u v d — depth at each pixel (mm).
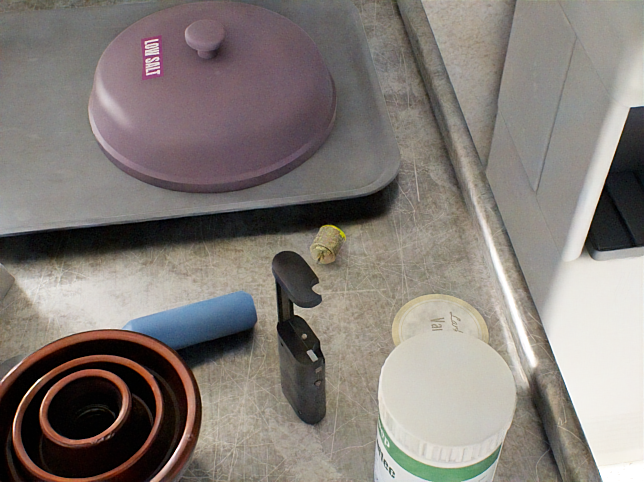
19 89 902
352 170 831
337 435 656
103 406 586
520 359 689
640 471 1676
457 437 511
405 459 537
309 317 725
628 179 1211
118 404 574
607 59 960
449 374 538
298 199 781
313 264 761
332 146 852
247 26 867
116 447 557
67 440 544
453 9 1268
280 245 775
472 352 549
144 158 803
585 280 1196
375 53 952
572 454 616
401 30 978
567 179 1112
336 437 655
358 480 633
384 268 759
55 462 569
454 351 549
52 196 807
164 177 804
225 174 801
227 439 653
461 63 1345
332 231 754
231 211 776
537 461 644
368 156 843
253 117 795
